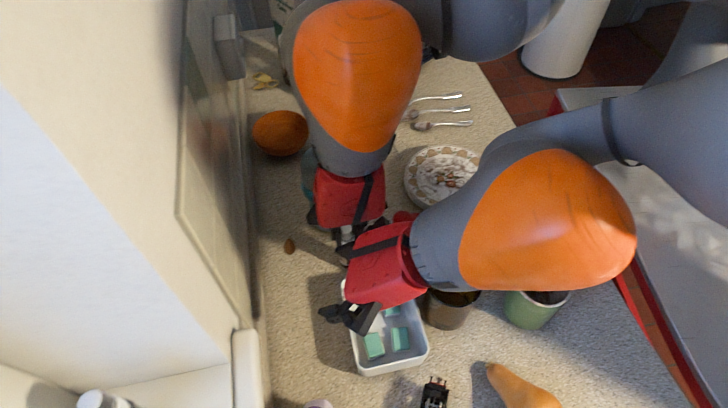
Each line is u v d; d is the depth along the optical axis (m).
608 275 0.369
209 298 0.465
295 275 0.773
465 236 0.408
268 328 0.716
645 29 2.814
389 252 0.516
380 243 0.530
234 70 0.834
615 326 0.712
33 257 0.288
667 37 2.756
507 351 0.690
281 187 0.894
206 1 0.787
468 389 0.657
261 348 0.637
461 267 0.423
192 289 0.412
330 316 0.570
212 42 0.769
